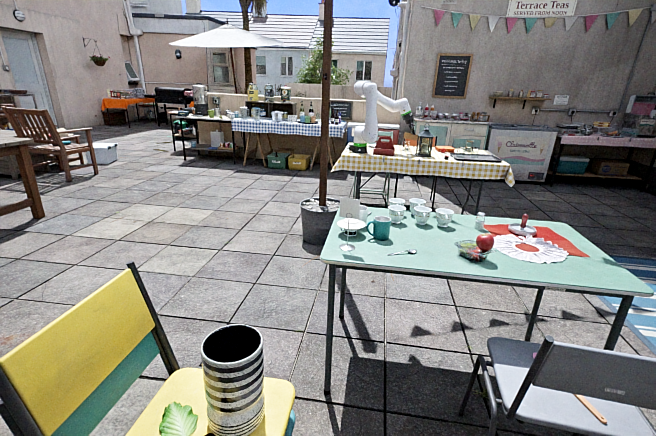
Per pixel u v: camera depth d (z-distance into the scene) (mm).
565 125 5408
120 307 952
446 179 5807
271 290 2569
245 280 2683
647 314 2482
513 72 5696
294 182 5314
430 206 4485
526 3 5369
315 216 3184
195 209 4073
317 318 2287
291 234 3523
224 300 2435
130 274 1002
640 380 932
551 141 5391
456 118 5623
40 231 3373
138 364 1013
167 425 934
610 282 1364
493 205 4616
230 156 6837
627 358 900
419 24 5649
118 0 10250
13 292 2454
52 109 8721
